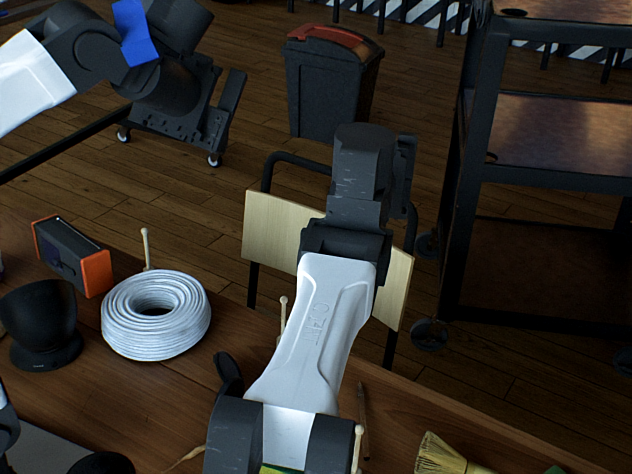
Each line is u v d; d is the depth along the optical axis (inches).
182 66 31.88
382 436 40.28
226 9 208.82
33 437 38.69
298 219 60.35
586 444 78.96
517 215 119.07
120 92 29.19
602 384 86.82
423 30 201.14
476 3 74.94
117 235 108.52
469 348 90.96
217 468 17.96
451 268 82.10
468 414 41.98
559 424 81.16
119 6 28.65
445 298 84.44
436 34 198.63
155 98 29.60
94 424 40.09
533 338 93.20
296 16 206.62
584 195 125.83
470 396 84.00
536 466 39.12
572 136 82.40
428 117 151.09
